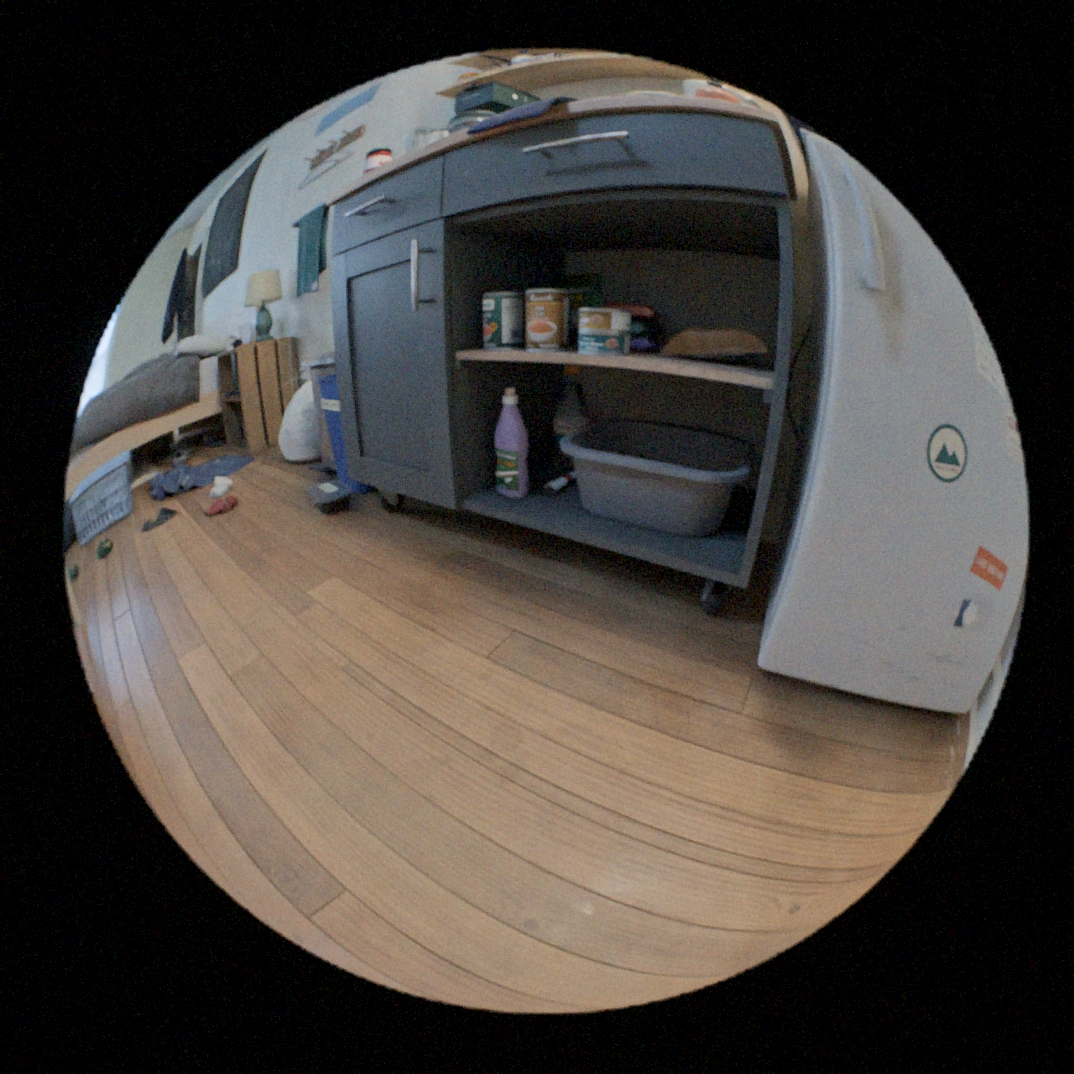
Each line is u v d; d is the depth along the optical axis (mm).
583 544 1009
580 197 517
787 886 289
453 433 829
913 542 391
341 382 947
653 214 553
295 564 909
